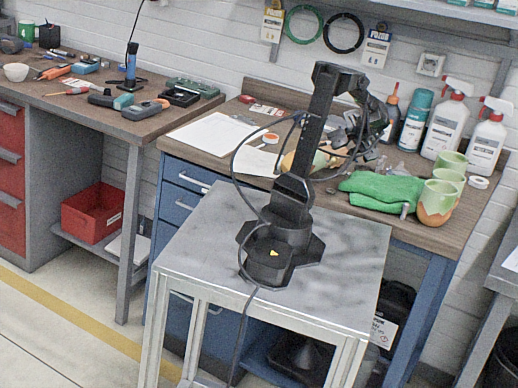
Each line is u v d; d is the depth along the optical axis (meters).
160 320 1.520
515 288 1.525
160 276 1.464
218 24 2.431
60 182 2.811
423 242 1.630
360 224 1.655
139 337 2.547
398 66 2.072
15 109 2.489
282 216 1.506
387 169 1.940
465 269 2.170
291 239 1.472
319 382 2.141
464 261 2.163
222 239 1.562
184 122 2.313
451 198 1.599
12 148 2.628
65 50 2.894
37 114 2.527
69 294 2.762
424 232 1.635
